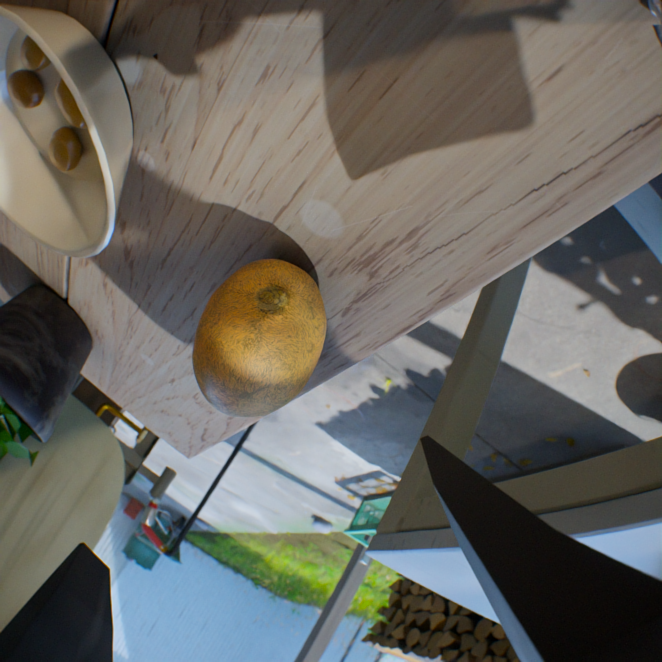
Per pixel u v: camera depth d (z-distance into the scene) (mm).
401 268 151
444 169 120
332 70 112
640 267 972
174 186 168
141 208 186
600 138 94
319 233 155
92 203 175
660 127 85
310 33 106
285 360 146
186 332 244
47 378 272
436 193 126
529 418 1524
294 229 159
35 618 74
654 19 69
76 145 160
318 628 2391
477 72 97
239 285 150
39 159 182
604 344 1174
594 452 1498
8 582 1001
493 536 60
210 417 315
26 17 100
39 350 271
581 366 1266
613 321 1111
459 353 424
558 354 1276
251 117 133
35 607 78
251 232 169
